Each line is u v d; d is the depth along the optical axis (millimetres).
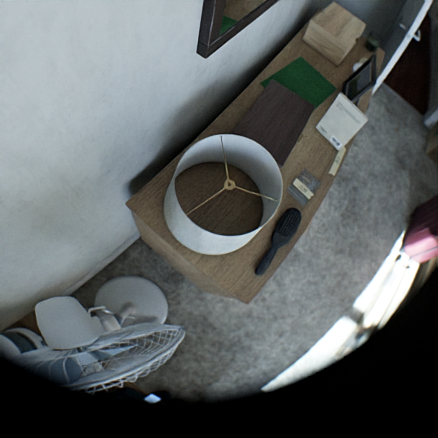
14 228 488
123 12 406
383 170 1673
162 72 599
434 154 1649
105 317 563
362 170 1686
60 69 374
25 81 335
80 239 817
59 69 373
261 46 1070
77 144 509
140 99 594
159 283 1268
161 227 728
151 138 761
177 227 653
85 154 550
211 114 1067
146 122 680
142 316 1110
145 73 550
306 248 1374
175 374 894
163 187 804
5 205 428
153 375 886
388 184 1597
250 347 997
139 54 499
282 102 892
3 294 614
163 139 834
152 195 787
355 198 1556
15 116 351
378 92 2156
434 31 2778
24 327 708
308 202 771
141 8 431
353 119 778
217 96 993
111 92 500
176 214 621
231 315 1142
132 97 565
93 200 711
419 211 1281
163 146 870
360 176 1658
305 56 1172
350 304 1084
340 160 860
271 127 832
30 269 661
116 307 1133
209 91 896
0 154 362
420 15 1007
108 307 1132
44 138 425
